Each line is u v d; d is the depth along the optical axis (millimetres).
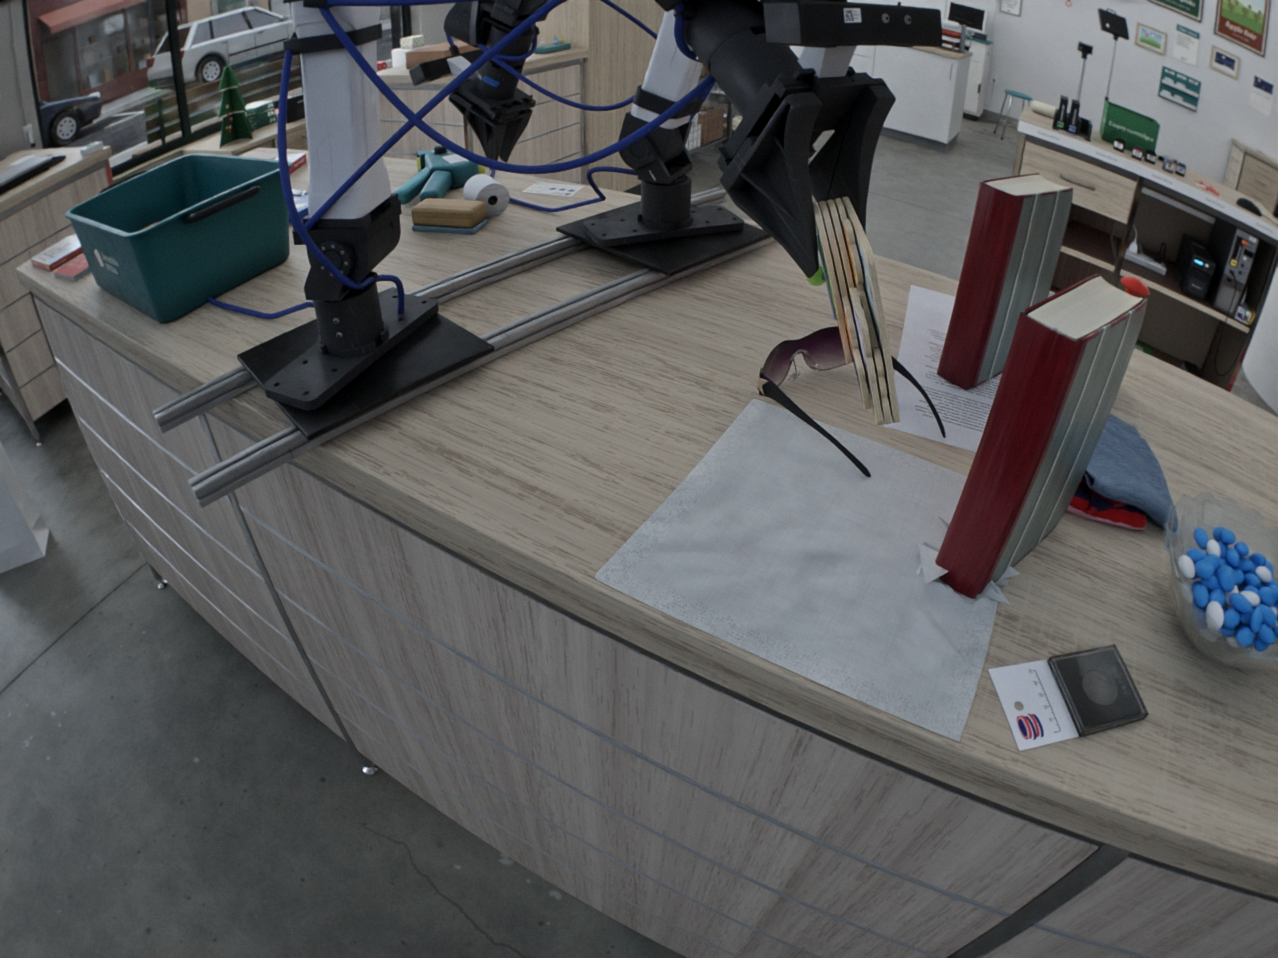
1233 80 4773
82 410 1248
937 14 352
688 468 589
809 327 772
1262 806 316
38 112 2857
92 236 802
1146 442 605
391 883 1165
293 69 4640
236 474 555
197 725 1385
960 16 6135
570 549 520
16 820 1094
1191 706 391
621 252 850
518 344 723
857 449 609
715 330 761
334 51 468
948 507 554
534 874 1202
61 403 2382
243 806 1251
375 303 645
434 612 691
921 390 644
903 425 638
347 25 453
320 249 569
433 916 1122
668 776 628
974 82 6348
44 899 970
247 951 1010
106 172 2026
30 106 2723
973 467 438
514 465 590
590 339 743
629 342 739
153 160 3725
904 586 492
